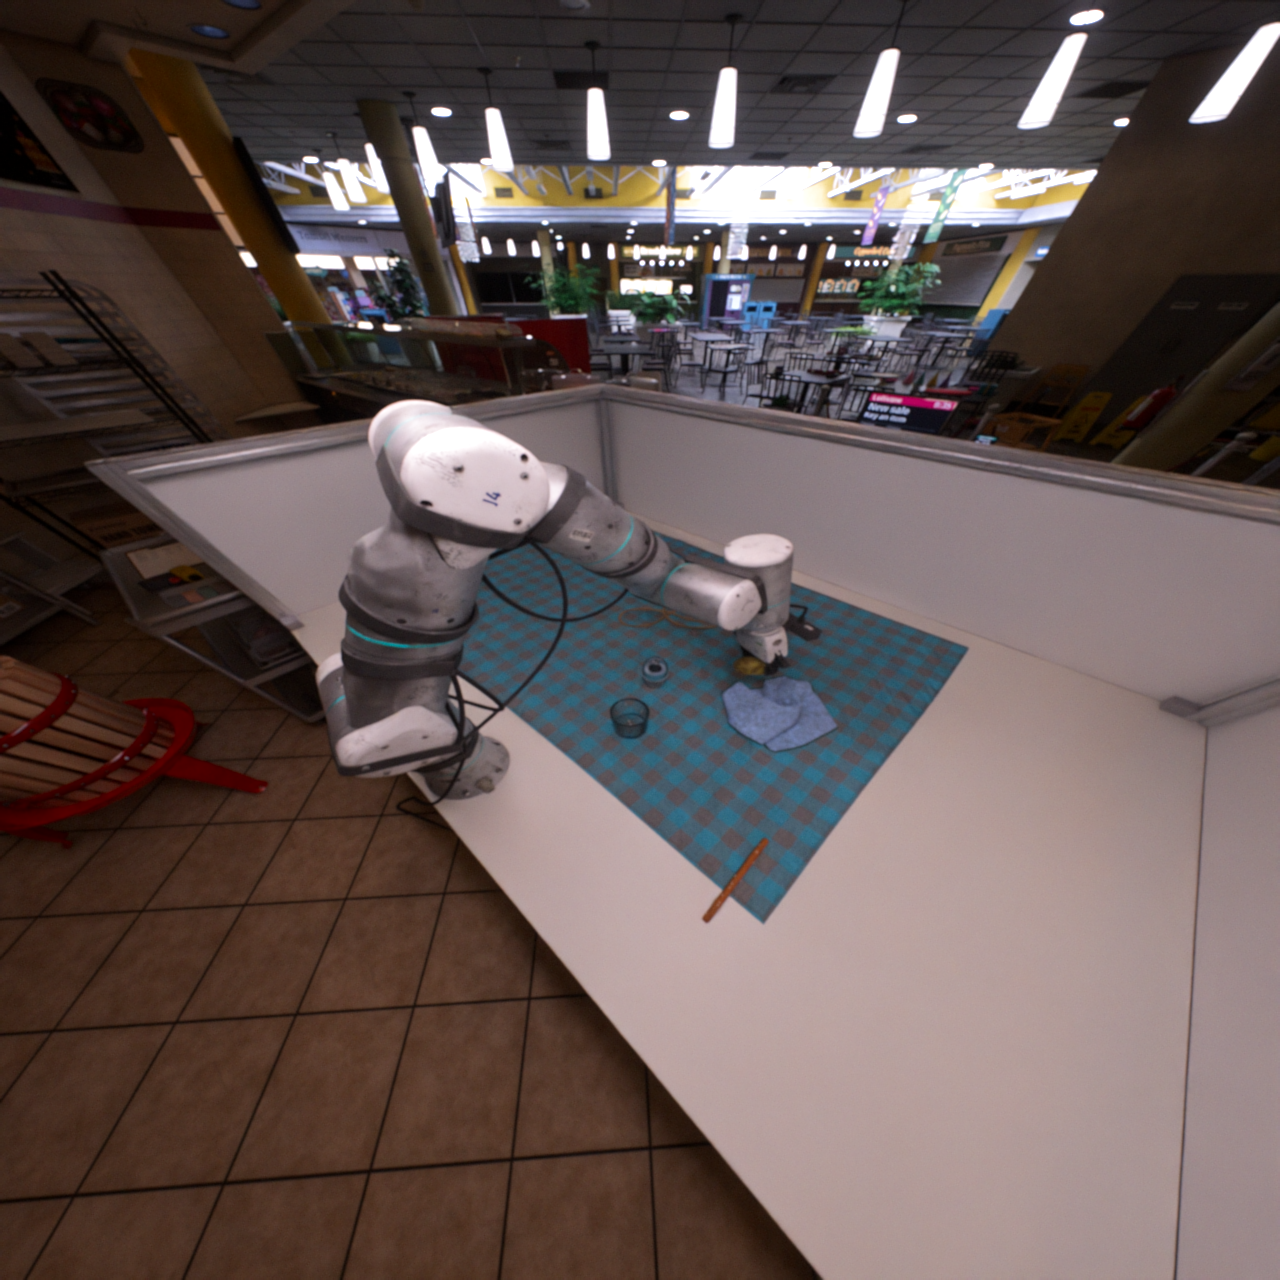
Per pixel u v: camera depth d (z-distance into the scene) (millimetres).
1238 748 776
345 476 1043
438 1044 1022
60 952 1165
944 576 1061
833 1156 444
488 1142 905
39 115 2592
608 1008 536
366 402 3735
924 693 950
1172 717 897
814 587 1289
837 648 1069
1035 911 619
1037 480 817
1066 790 767
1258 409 5077
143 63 3064
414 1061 1000
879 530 1092
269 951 1166
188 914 1235
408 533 305
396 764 463
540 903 627
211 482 883
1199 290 4553
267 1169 877
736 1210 838
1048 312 5563
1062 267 5248
